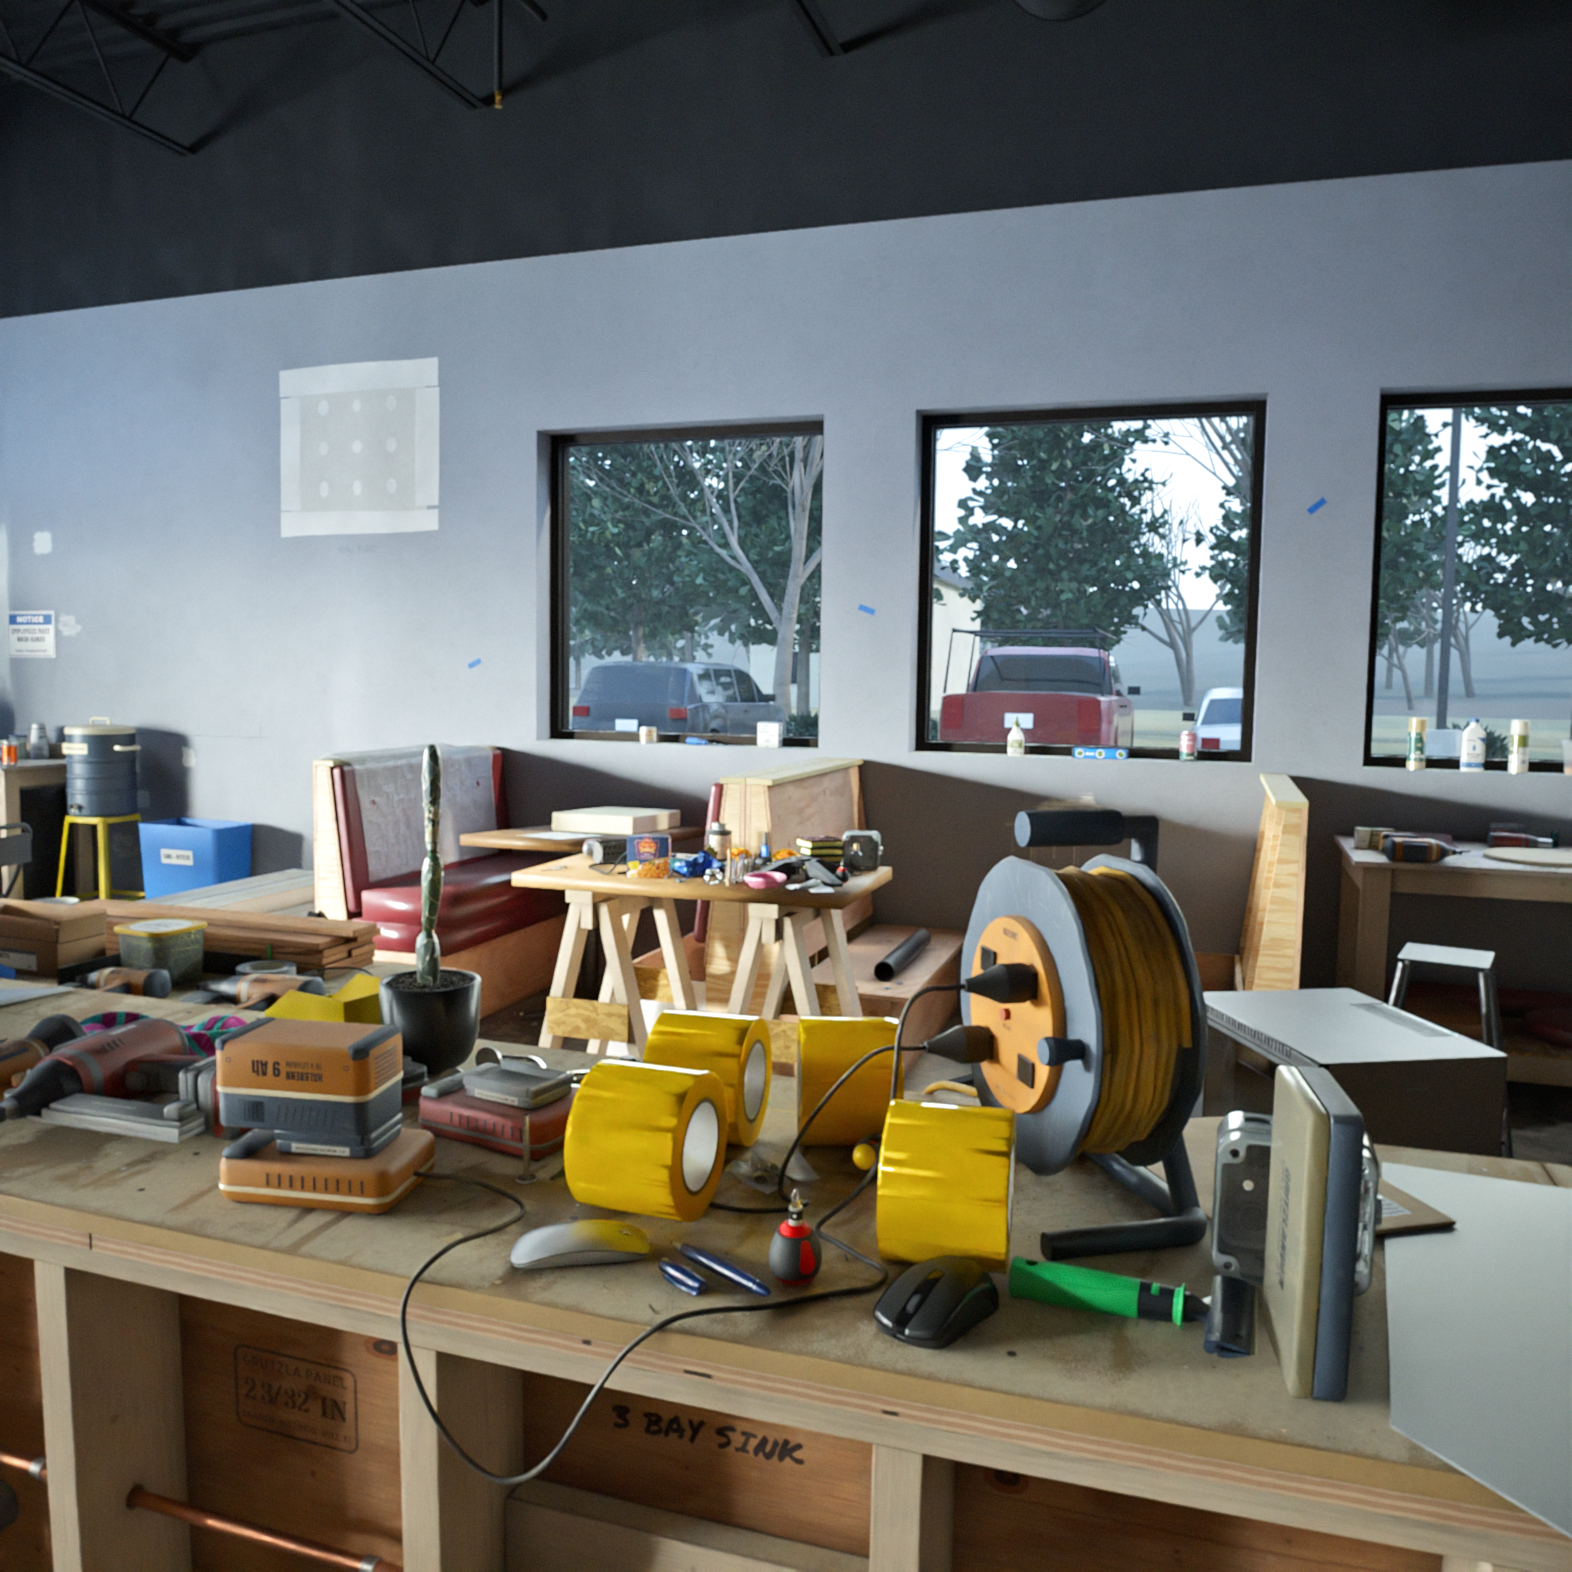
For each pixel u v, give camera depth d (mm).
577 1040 4957
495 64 4909
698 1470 1126
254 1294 1093
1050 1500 1024
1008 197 5165
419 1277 1001
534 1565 1145
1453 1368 882
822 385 5475
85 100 5792
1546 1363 887
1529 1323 944
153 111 6496
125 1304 1238
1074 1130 1066
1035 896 1136
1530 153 4558
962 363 5278
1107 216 5048
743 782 4416
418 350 6097
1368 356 4787
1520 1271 1029
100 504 6798
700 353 5641
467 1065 1553
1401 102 4680
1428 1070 2698
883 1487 920
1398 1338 923
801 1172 1232
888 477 5415
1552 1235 1097
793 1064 4438
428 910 1505
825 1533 1091
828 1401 898
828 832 5029
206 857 6326
